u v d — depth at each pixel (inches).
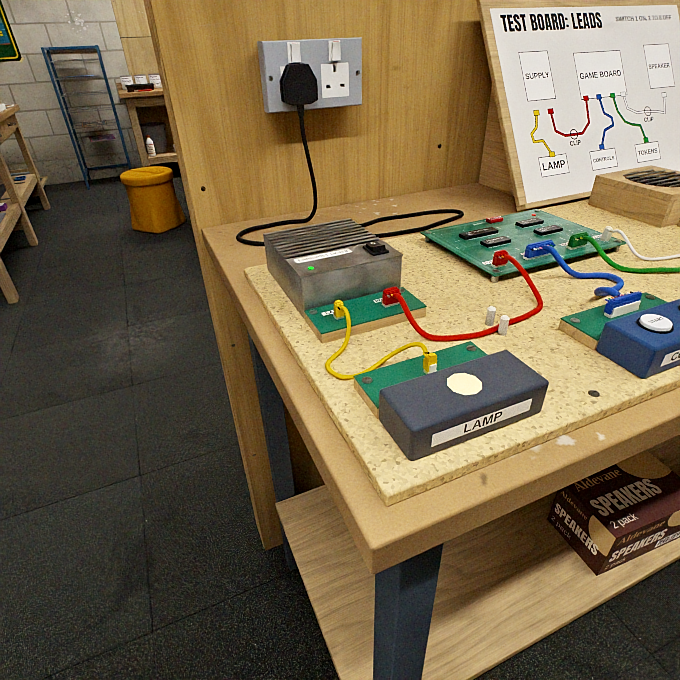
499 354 13.24
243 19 23.96
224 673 38.70
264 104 25.74
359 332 16.52
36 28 158.01
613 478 34.77
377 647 18.77
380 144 30.44
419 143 31.54
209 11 23.21
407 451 11.37
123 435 62.88
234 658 39.62
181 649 40.35
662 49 32.02
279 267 19.13
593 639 39.91
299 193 29.88
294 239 19.79
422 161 32.33
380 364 14.69
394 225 27.36
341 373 14.66
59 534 50.35
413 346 14.19
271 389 33.30
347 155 29.91
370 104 28.85
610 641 39.74
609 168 30.49
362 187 31.47
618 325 14.32
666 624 40.72
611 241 21.78
